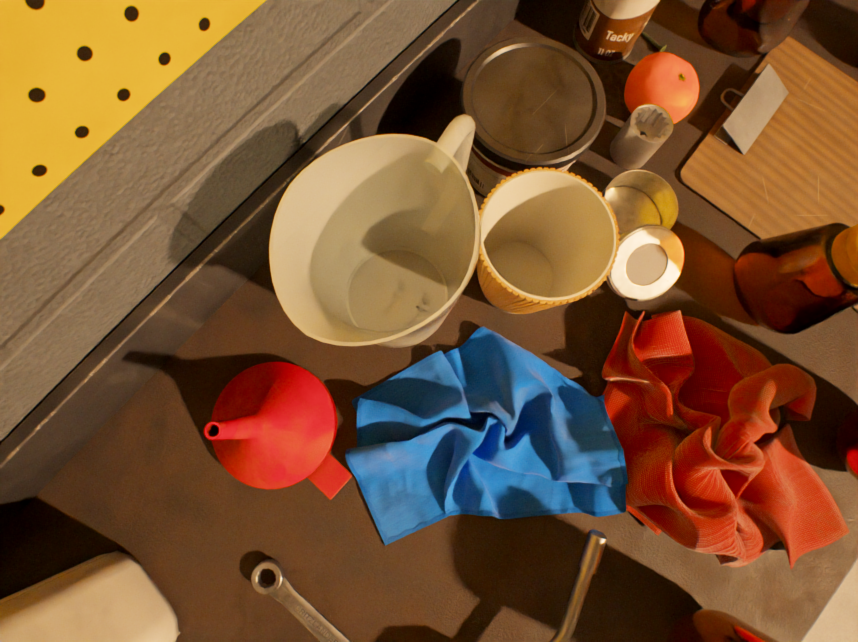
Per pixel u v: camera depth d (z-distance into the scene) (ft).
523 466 1.271
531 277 1.394
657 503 1.144
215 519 1.278
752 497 1.212
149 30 0.627
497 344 1.303
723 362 1.314
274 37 0.898
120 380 1.226
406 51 1.268
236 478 1.259
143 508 1.283
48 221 0.789
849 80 1.525
